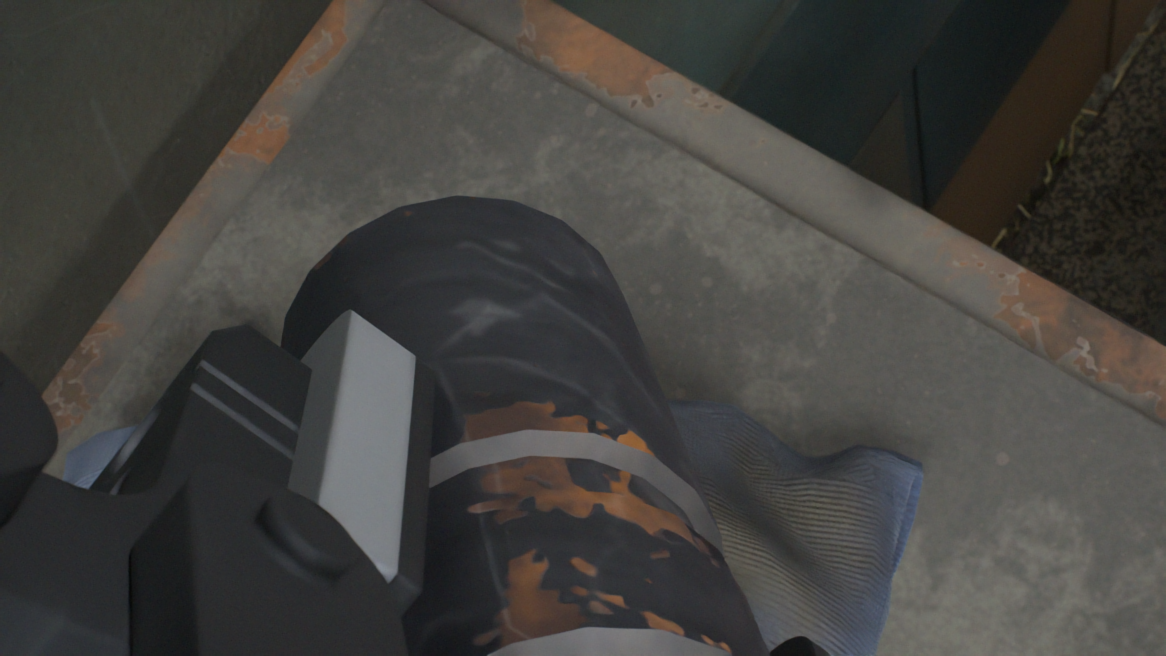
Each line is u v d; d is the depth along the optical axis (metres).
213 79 0.528
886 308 0.442
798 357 0.442
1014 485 0.427
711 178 0.456
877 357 0.439
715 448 0.414
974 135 1.225
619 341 0.160
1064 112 1.407
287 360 0.144
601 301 0.164
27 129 0.476
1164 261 1.410
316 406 0.136
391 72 0.476
